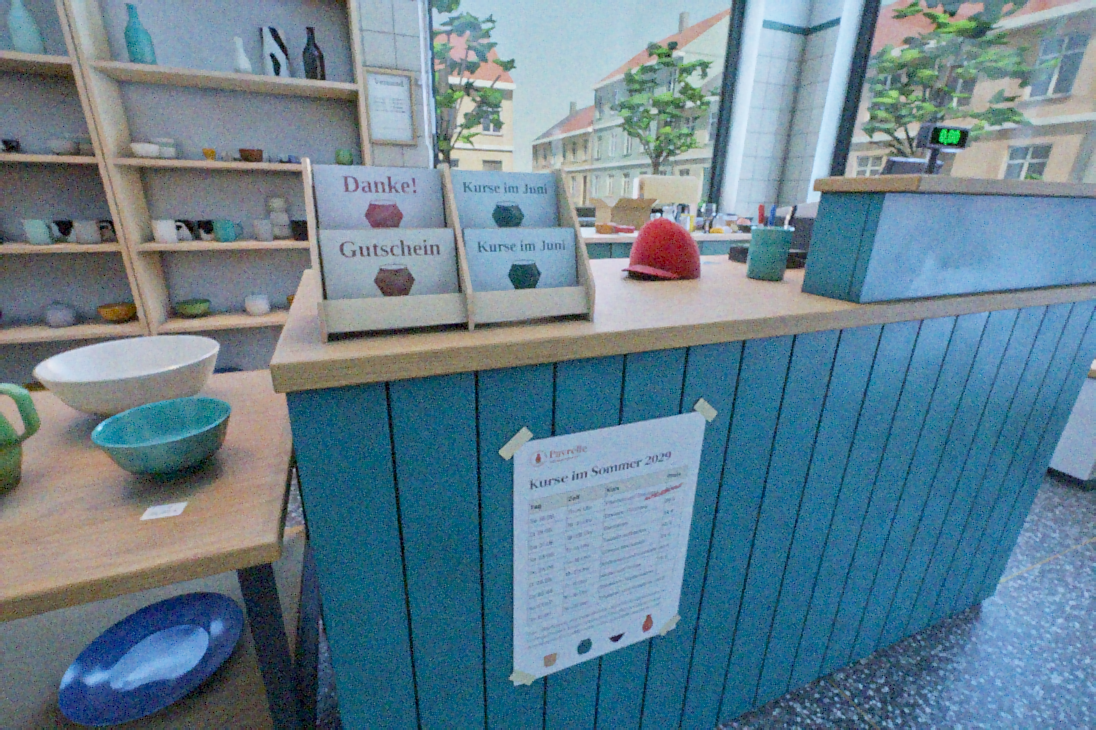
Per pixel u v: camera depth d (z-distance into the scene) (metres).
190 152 2.221
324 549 0.552
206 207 2.308
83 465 0.667
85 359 0.830
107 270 2.244
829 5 3.072
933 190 0.672
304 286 0.828
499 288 0.610
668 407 0.680
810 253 0.832
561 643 0.750
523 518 0.644
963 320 0.882
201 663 0.808
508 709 0.756
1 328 2.102
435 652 0.663
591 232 2.669
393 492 0.562
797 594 0.969
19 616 0.459
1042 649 1.243
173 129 2.173
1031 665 1.199
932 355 0.880
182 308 2.256
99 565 0.491
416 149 2.576
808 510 0.890
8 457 0.593
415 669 0.660
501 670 0.722
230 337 2.521
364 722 0.655
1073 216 0.912
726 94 3.342
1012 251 0.874
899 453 0.944
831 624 1.062
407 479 0.563
